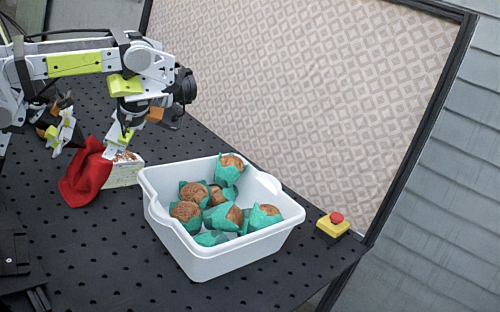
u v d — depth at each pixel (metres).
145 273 0.654
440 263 1.140
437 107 0.859
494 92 1.079
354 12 1.026
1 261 0.490
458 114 1.140
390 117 0.961
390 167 0.957
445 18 0.879
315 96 1.100
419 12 0.918
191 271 0.667
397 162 0.946
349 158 1.031
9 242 0.538
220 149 1.269
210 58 1.384
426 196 1.180
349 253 0.913
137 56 0.548
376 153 0.982
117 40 0.539
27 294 0.466
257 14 1.241
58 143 0.736
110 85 0.547
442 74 0.853
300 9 1.135
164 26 1.576
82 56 0.494
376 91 0.985
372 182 0.987
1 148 0.451
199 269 0.657
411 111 0.928
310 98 1.111
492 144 1.072
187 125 1.364
